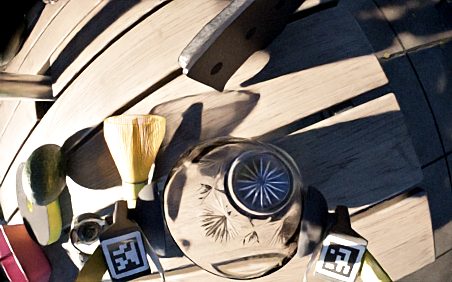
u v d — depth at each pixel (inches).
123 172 8.30
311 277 8.92
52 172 8.91
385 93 32.86
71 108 10.67
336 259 3.84
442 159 31.66
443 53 28.95
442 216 32.51
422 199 7.63
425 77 30.70
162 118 8.82
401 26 30.32
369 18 31.51
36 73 11.54
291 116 8.39
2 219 69.75
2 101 13.95
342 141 8.11
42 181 8.30
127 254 3.50
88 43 10.02
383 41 31.63
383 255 8.19
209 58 6.02
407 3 29.07
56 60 10.79
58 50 10.70
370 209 8.77
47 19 10.97
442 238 32.77
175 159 9.51
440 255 33.28
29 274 10.48
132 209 4.65
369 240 8.27
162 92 9.31
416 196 7.70
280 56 8.19
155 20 9.03
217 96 8.85
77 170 10.98
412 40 30.25
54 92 10.99
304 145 8.41
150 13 9.39
